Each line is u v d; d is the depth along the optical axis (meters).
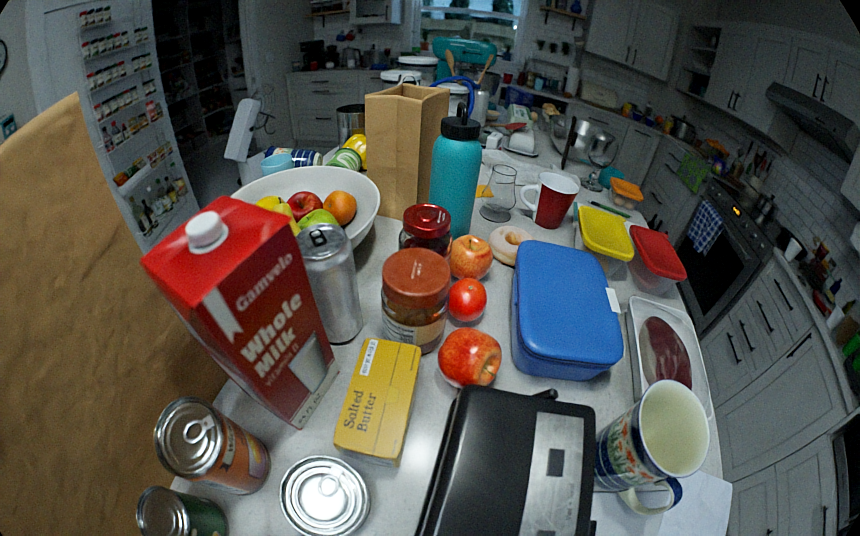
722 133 1.640
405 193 0.545
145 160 1.309
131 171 1.153
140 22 0.816
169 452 0.158
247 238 0.174
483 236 0.565
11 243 0.057
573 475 0.201
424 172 0.557
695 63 1.613
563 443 0.224
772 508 0.325
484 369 0.321
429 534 0.171
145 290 0.191
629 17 1.572
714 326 1.196
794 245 0.633
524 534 0.167
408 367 0.294
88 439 0.116
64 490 0.068
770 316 0.766
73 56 0.450
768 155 1.087
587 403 0.330
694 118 2.071
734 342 0.995
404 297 0.296
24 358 0.067
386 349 0.308
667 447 0.213
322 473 0.234
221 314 0.153
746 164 1.366
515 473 0.207
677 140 1.825
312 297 0.247
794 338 0.576
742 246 0.998
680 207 1.735
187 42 2.227
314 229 0.316
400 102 0.436
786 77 0.566
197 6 2.133
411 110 0.430
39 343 0.084
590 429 0.232
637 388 0.323
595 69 2.256
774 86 0.659
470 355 0.302
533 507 0.184
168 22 1.933
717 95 1.374
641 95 2.238
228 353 0.166
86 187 0.114
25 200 0.065
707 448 0.158
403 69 2.401
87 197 0.118
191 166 2.934
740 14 0.875
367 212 0.499
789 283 0.659
